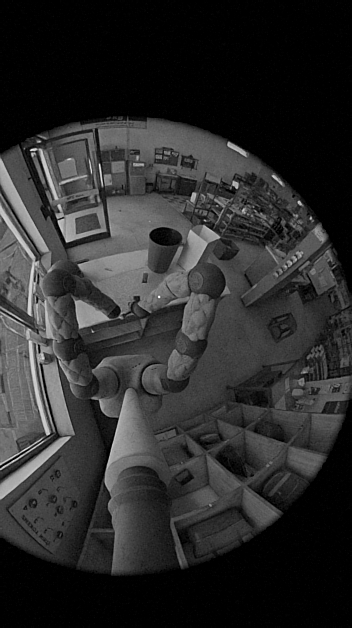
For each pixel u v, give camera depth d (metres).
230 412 1.215
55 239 1.457
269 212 2.474
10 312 0.691
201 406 1.587
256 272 1.710
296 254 0.594
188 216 2.475
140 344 1.771
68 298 0.360
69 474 0.574
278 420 0.666
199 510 0.293
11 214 0.589
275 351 1.712
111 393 0.633
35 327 0.986
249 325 1.818
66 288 0.341
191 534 0.197
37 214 0.872
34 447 0.565
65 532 0.225
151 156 1.545
